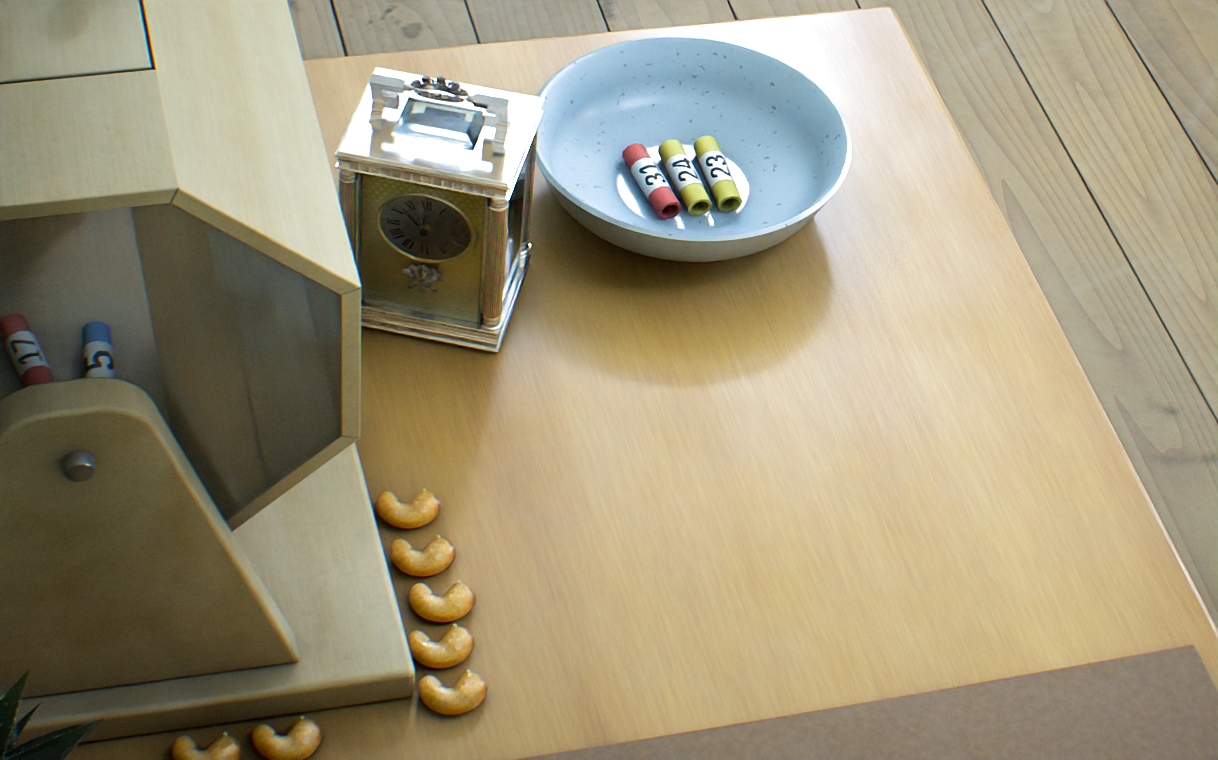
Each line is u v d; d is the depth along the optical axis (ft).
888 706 3.271
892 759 3.209
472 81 4.087
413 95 3.536
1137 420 7.018
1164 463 6.911
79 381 2.755
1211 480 6.885
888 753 3.216
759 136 4.012
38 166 2.664
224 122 2.848
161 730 3.097
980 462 3.619
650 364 3.681
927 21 8.204
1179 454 6.942
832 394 3.681
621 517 3.463
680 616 3.350
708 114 4.035
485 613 3.313
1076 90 8.039
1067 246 7.504
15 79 2.760
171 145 2.715
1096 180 7.736
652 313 3.757
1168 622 3.442
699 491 3.515
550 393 3.615
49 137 2.698
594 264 3.817
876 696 3.292
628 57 4.003
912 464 3.600
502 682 3.234
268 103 2.968
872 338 3.774
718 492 3.518
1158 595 3.475
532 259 3.808
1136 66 8.166
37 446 2.742
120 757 3.069
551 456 3.528
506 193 3.443
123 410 2.745
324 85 4.037
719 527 3.472
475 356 3.649
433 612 3.272
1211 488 6.863
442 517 3.423
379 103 3.477
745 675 3.292
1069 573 3.486
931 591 3.434
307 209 2.869
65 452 2.761
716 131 4.020
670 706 3.240
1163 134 7.933
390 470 3.472
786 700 3.270
